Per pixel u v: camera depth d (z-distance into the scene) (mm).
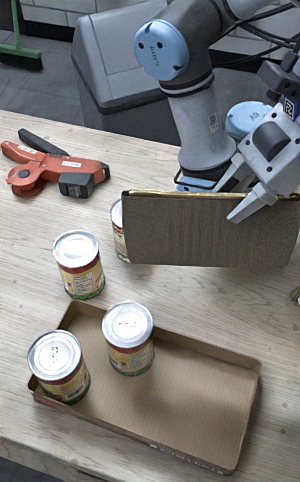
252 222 579
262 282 871
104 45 1567
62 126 1148
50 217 978
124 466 692
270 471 682
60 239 810
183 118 681
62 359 678
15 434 723
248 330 814
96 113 1720
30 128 1148
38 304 857
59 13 2877
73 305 817
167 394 750
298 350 790
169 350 794
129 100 1627
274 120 523
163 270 893
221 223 583
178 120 691
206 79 644
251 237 596
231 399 742
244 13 635
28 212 988
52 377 662
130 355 706
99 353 794
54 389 688
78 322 830
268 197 519
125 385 761
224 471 671
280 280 872
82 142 1112
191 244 612
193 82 637
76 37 1628
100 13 1559
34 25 2997
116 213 841
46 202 1003
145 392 753
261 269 887
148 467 690
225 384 757
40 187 1021
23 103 2645
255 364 750
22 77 2792
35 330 826
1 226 968
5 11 3258
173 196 561
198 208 569
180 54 592
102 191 1017
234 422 721
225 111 2553
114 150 1093
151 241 614
